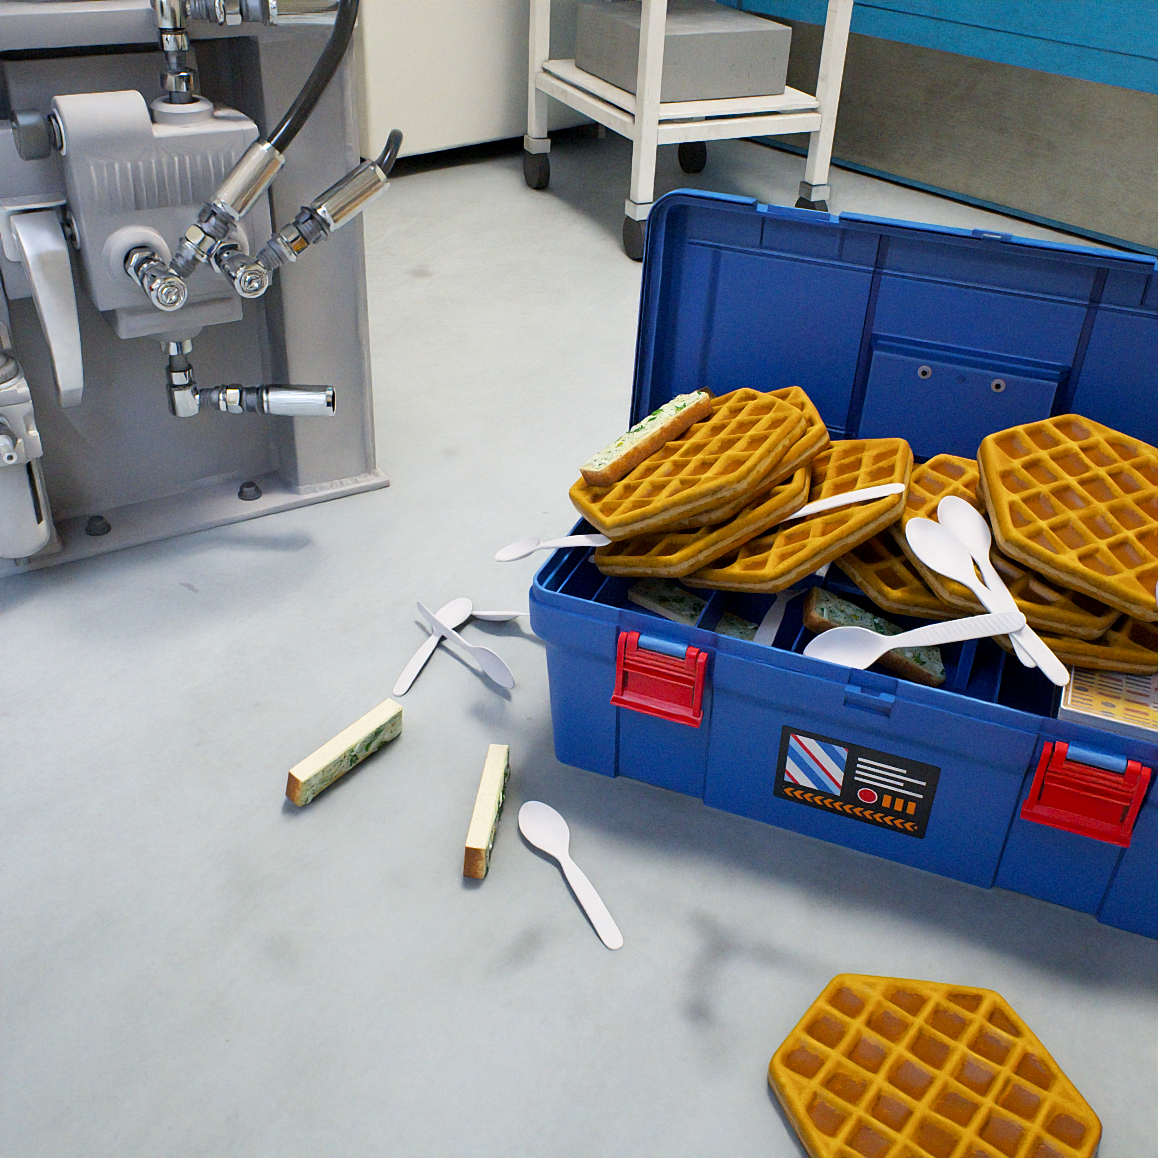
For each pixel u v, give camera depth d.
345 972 0.860
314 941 0.881
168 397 1.228
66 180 1.083
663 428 1.000
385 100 2.298
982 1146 0.750
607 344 1.780
